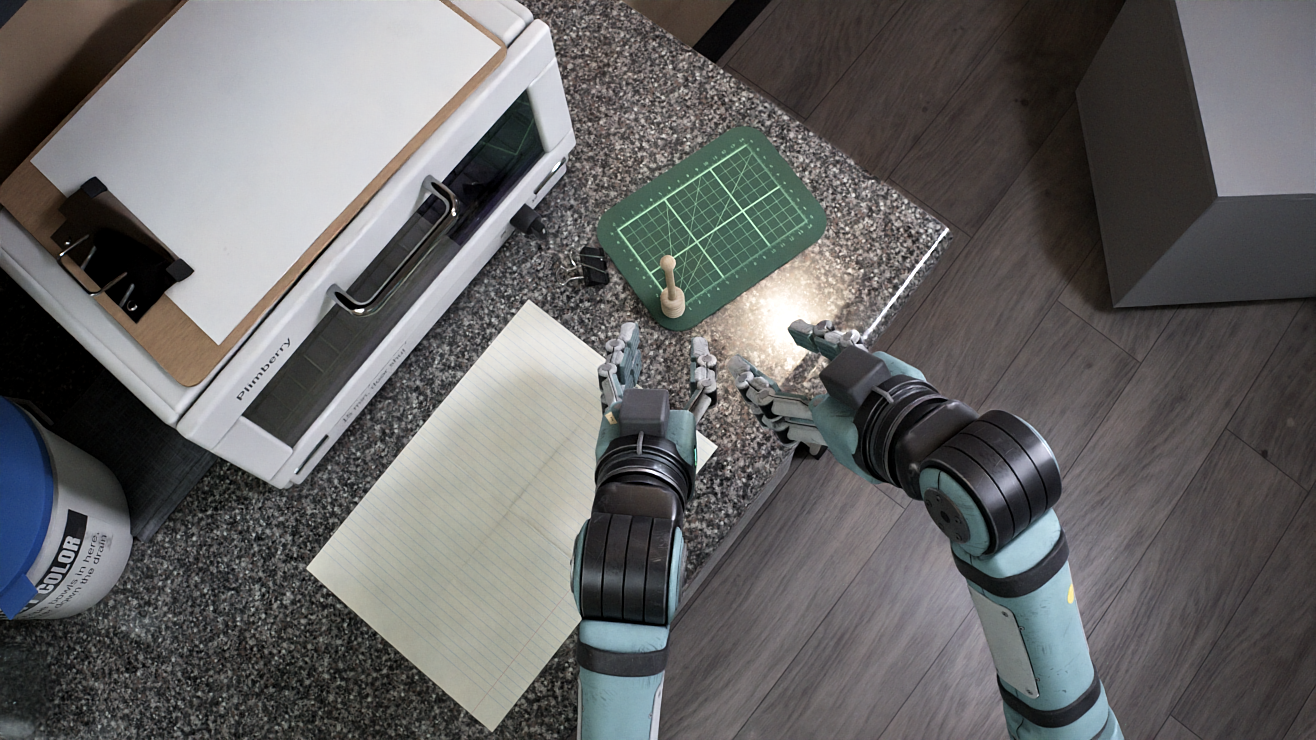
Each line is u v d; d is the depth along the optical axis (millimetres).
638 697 746
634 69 1078
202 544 978
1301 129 1506
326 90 797
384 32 807
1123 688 1821
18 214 781
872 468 743
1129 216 1806
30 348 1011
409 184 789
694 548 969
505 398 1004
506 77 808
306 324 789
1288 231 1613
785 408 796
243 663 953
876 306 1017
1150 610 1850
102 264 768
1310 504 1885
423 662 951
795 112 2070
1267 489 1893
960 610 1856
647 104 1069
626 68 1079
